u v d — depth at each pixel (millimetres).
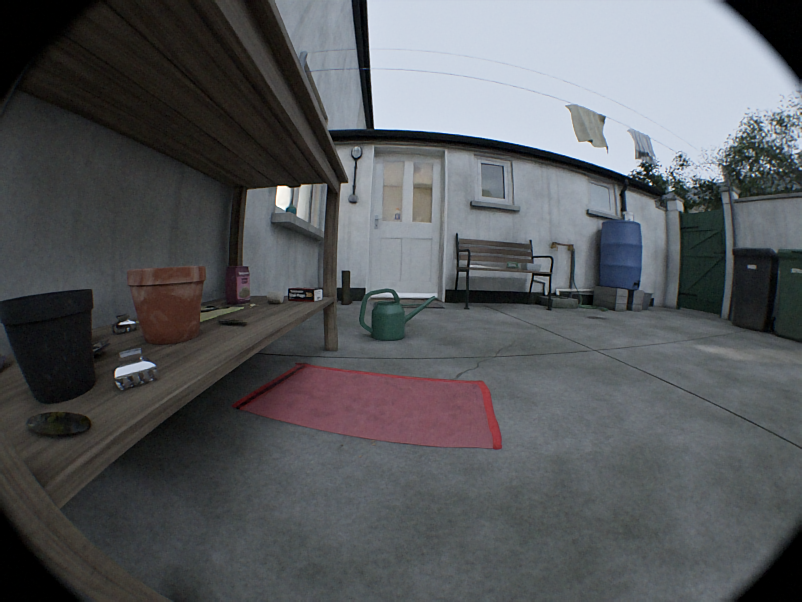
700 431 371
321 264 2892
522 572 185
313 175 972
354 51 2906
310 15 1041
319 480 381
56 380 106
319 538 251
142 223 532
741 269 1495
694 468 267
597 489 315
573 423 553
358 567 208
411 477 408
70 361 126
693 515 163
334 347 1146
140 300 304
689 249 2744
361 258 2914
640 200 3025
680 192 5124
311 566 198
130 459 284
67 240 277
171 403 191
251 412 581
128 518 157
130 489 215
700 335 1342
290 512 294
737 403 412
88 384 149
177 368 258
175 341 352
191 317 378
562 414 604
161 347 323
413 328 1659
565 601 118
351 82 3272
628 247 2522
